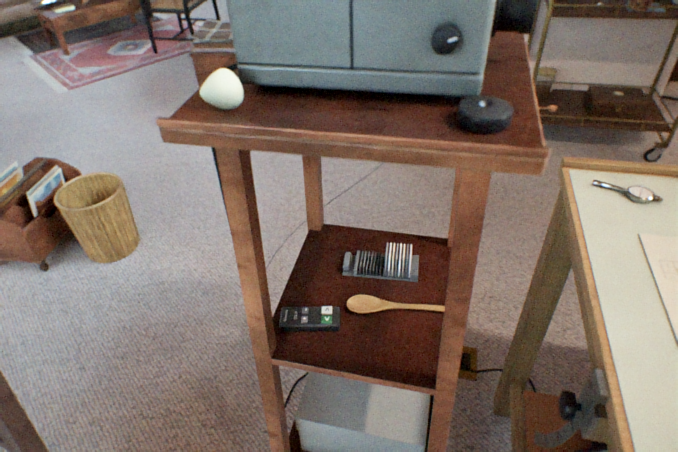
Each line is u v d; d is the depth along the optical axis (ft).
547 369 5.416
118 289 6.738
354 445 3.747
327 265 3.446
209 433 5.059
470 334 5.835
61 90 12.172
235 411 5.233
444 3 1.594
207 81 1.850
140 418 5.231
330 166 8.840
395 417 3.645
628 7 7.288
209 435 5.042
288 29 1.780
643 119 8.233
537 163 1.534
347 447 3.797
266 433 5.025
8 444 2.626
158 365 5.740
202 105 1.946
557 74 9.258
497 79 1.982
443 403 2.698
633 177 3.164
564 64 9.114
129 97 11.650
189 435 5.054
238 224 2.238
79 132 10.403
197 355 5.818
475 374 5.404
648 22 8.351
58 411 5.349
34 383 5.643
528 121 1.703
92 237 6.777
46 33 14.562
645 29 8.428
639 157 8.518
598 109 8.328
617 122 8.204
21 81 12.808
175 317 6.293
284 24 1.772
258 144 1.757
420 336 2.934
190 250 7.281
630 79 8.995
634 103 8.121
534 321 4.037
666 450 1.831
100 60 13.637
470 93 1.763
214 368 5.665
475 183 1.798
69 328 6.248
